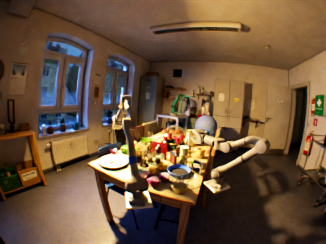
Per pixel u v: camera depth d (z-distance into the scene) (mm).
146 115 4034
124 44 2891
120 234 831
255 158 3019
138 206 551
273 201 1331
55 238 408
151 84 3942
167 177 843
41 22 930
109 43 2572
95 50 2243
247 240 790
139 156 1100
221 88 3472
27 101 1047
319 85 1750
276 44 2026
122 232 865
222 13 1539
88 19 1575
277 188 1624
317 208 816
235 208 1340
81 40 1871
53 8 942
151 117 3988
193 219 1190
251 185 1846
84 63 2230
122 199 1385
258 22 1533
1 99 566
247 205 1365
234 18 1601
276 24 1418
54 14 1089
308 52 1798
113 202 1285
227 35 2186
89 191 1343
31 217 410
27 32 757
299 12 933
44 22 985
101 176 906
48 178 1199
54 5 892
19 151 860
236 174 2267
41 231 358
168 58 4035
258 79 3563
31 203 582
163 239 875
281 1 916
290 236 626
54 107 1692
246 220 1092
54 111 1711
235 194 1649
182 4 1442
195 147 1628
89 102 2324
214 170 785
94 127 2497
